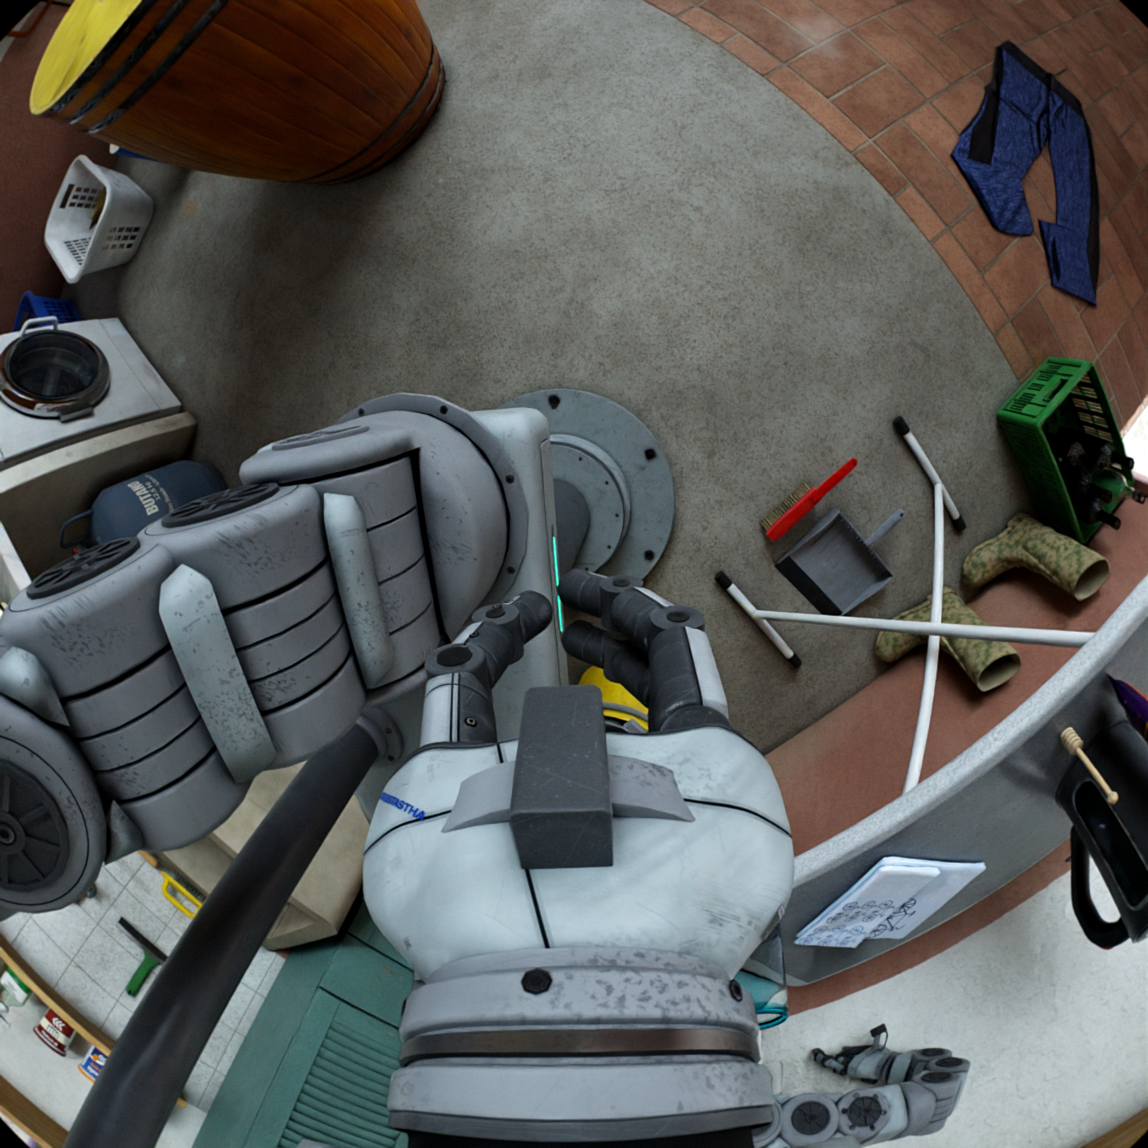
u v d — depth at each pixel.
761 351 1.032
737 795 0.088
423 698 0.434
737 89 0.754
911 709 1.119
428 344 1.127
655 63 0.750
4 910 0.063
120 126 0.297
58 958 0.452
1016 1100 0.214
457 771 0.095
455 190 0.956
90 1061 0.284
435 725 0.131
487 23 0.719
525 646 0.396
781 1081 0.572
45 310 0.960
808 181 0.836
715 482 1.171
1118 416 0.844
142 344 1.196
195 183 0.944
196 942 0.201
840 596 1.229
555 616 0.410
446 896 0.068
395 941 0.074
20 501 0.676
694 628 0.153
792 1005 0.731
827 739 1.305
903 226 0.831
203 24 0.211
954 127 0.652
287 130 0.555
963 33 0.454
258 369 1.199
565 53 0.759
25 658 0.093
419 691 0.431
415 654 0.281
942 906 0.468
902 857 0.428
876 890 0.433
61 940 0.495
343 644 0.228
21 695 0.088
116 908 0.699
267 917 0.256
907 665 1.238
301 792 0.350
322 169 0.784
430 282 1.062
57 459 0.773
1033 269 0.769
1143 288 0.634
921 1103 0.254
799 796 1.228
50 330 0.799
